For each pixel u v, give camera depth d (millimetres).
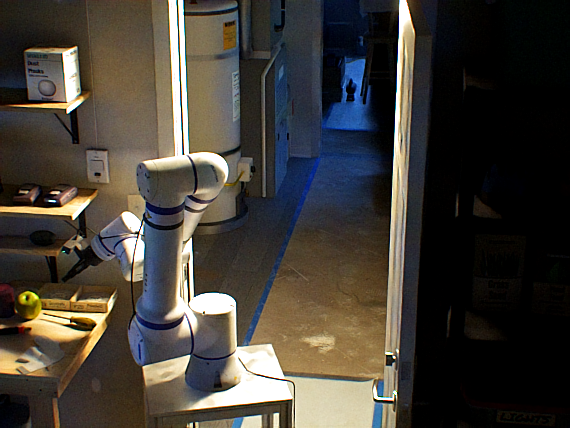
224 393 3354
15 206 3522
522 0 2833
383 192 7336
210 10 6108
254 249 6364
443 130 3414
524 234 3510
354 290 5811
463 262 3151
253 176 7179
